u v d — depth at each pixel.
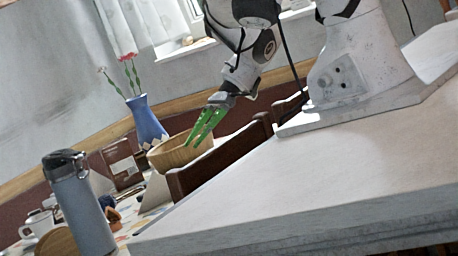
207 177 2.085
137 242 1.496
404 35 3.149
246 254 1.400
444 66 1.793
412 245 1.241
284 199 1.399
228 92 2.530
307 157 1.597
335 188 1.349
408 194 1.207
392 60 1.799
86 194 2.108
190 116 3.689
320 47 3.339
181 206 1.610
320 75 1.854
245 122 3.556
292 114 2.354
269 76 3.455
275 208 1.371
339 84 1.831
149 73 3.803
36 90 3.537
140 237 1.514
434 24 3.077
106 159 2.861
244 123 3.561
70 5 3.742
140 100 3.050
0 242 3.221
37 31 3.594
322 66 1.844
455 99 1.580
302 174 1.500
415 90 1.688
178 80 3.735
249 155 1.811
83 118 3.681
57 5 3.692
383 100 1.713
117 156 2.869
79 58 3.725
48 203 2.698
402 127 1.538
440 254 3.234
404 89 1.734
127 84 3.886
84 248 2.121
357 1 1.777
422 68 1.860
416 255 3.314
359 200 1.250
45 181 3.415
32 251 2.543
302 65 3.363
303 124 1.796
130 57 3.010
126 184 2.881
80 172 2.107
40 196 3.385
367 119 1.697
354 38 1.790
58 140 3.569
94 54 3.787
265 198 1.447
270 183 1.524
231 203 1.498
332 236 1.305
